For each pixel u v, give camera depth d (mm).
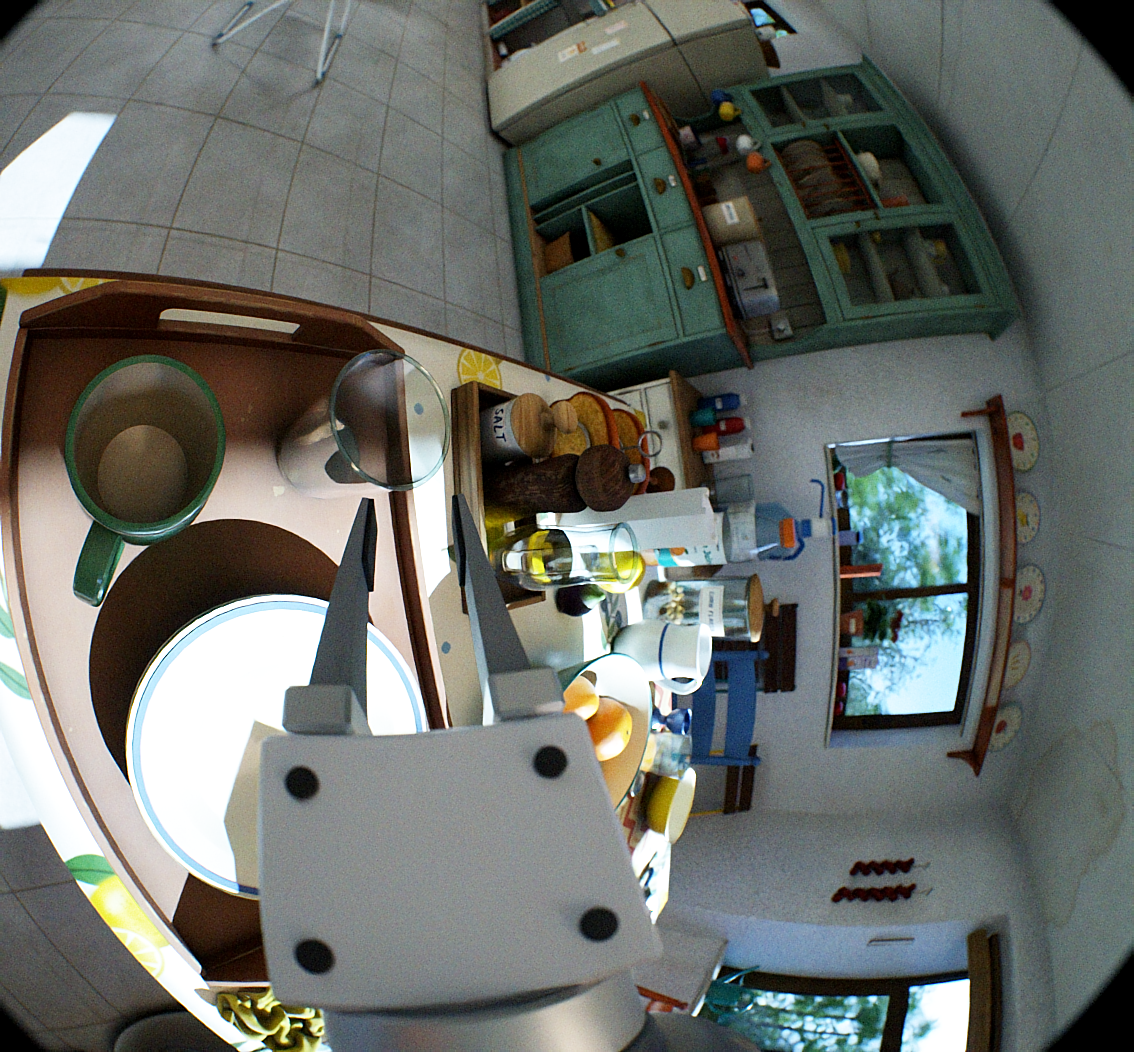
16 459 88
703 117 1405
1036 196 389
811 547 1580
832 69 825
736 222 1220
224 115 586
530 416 344
